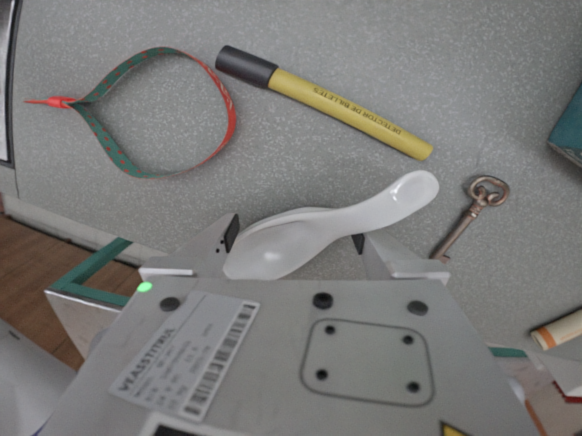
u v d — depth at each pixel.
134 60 0.128
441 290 0.080
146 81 0.142
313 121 0.148
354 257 0.196
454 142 0.145
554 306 0.206
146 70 0.139
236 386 0.052
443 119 0.139
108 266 1.364
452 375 0.052
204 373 0.054
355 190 0.168
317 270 0.206
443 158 0.151
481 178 0.147
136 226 0.201
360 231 0.133
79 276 0.520
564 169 0.142
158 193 0.183
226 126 0.154
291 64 0.132
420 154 0.140
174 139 0.161
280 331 0.066
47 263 1.206
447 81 0.127
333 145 0.155
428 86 0.130
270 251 0.193
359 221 0.127
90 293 0.478
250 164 0.166
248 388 0.051
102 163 0.174
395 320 0.069
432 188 0.112
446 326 0.066
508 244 0.177
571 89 0.116
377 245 0.121
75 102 0.140
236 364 0.057
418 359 0.057
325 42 0.124
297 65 0.132
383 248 0.118
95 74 0.141
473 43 0.114
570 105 0.119
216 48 0.130
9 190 0.195
